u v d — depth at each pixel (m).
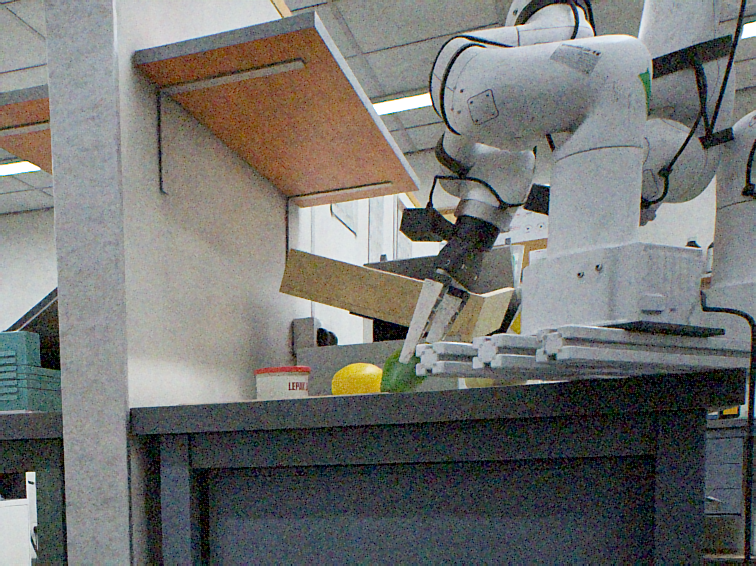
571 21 1.201
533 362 0.978
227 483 1.455
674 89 1.267
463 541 1.334
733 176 1.313
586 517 1.276
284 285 1.857
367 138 1.789
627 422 1.213
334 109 1.635
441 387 1.762
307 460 1.363
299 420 1.325
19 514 4.836
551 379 1.163
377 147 1.843
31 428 1.484
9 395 1.826
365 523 1.382
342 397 1.301
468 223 1.459
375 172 2.001
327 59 1.437
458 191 1.477
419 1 4.356
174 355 1.581
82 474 1.439
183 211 1.613
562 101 1.032
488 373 1.041
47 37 1.405
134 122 1.438
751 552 5.615
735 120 5.774
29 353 1.818
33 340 1.832
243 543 1.453
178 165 1.592
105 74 1.376
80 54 1.388
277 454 1.379
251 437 1.392
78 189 1.405
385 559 1.375
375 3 4.346
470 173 1.451
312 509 1.409
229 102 1.582
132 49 1.431
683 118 1.315
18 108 1.585
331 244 2.538
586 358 0.917
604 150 1.025
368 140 1.800
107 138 1.383
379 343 1.796
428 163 6.375
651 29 1.279
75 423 1.437
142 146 1.464
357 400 1.293
